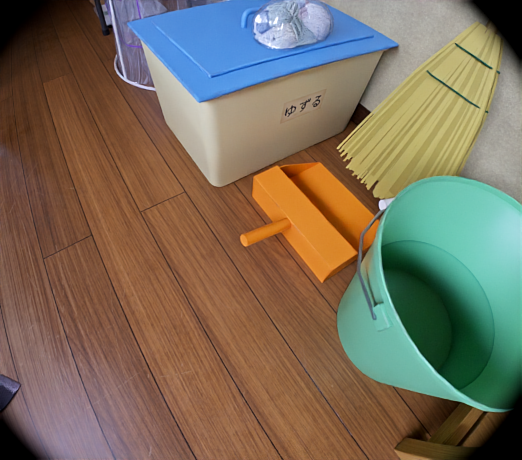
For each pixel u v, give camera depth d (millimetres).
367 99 687
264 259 530
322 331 467
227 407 400
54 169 617
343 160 646
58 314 452
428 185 331
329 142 711
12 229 530
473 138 410
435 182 333
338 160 679
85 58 883
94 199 579
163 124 712
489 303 378
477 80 371
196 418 390
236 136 503
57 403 381
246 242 456
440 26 453
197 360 433
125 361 424
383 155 550
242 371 428
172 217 567
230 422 390
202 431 381
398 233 406
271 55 442
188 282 498
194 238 545
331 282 514
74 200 575
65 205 567
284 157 663
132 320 458
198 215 573
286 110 524
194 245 537
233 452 369
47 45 946
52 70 843
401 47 543
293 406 406
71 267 498
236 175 606
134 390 403
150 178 617
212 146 496
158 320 461
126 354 429
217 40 462
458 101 402
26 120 706
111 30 1003
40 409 372
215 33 476
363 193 629
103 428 371
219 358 436
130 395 399
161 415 388
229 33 479
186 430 380
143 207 576
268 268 521
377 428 392
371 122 548
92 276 492
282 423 393
